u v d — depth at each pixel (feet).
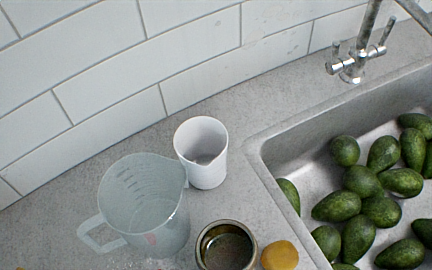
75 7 1.356
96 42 1.574
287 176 2.954
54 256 2.041
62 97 1.726
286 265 1.948
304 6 2.093
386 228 2.731
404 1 1.694
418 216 2.896
